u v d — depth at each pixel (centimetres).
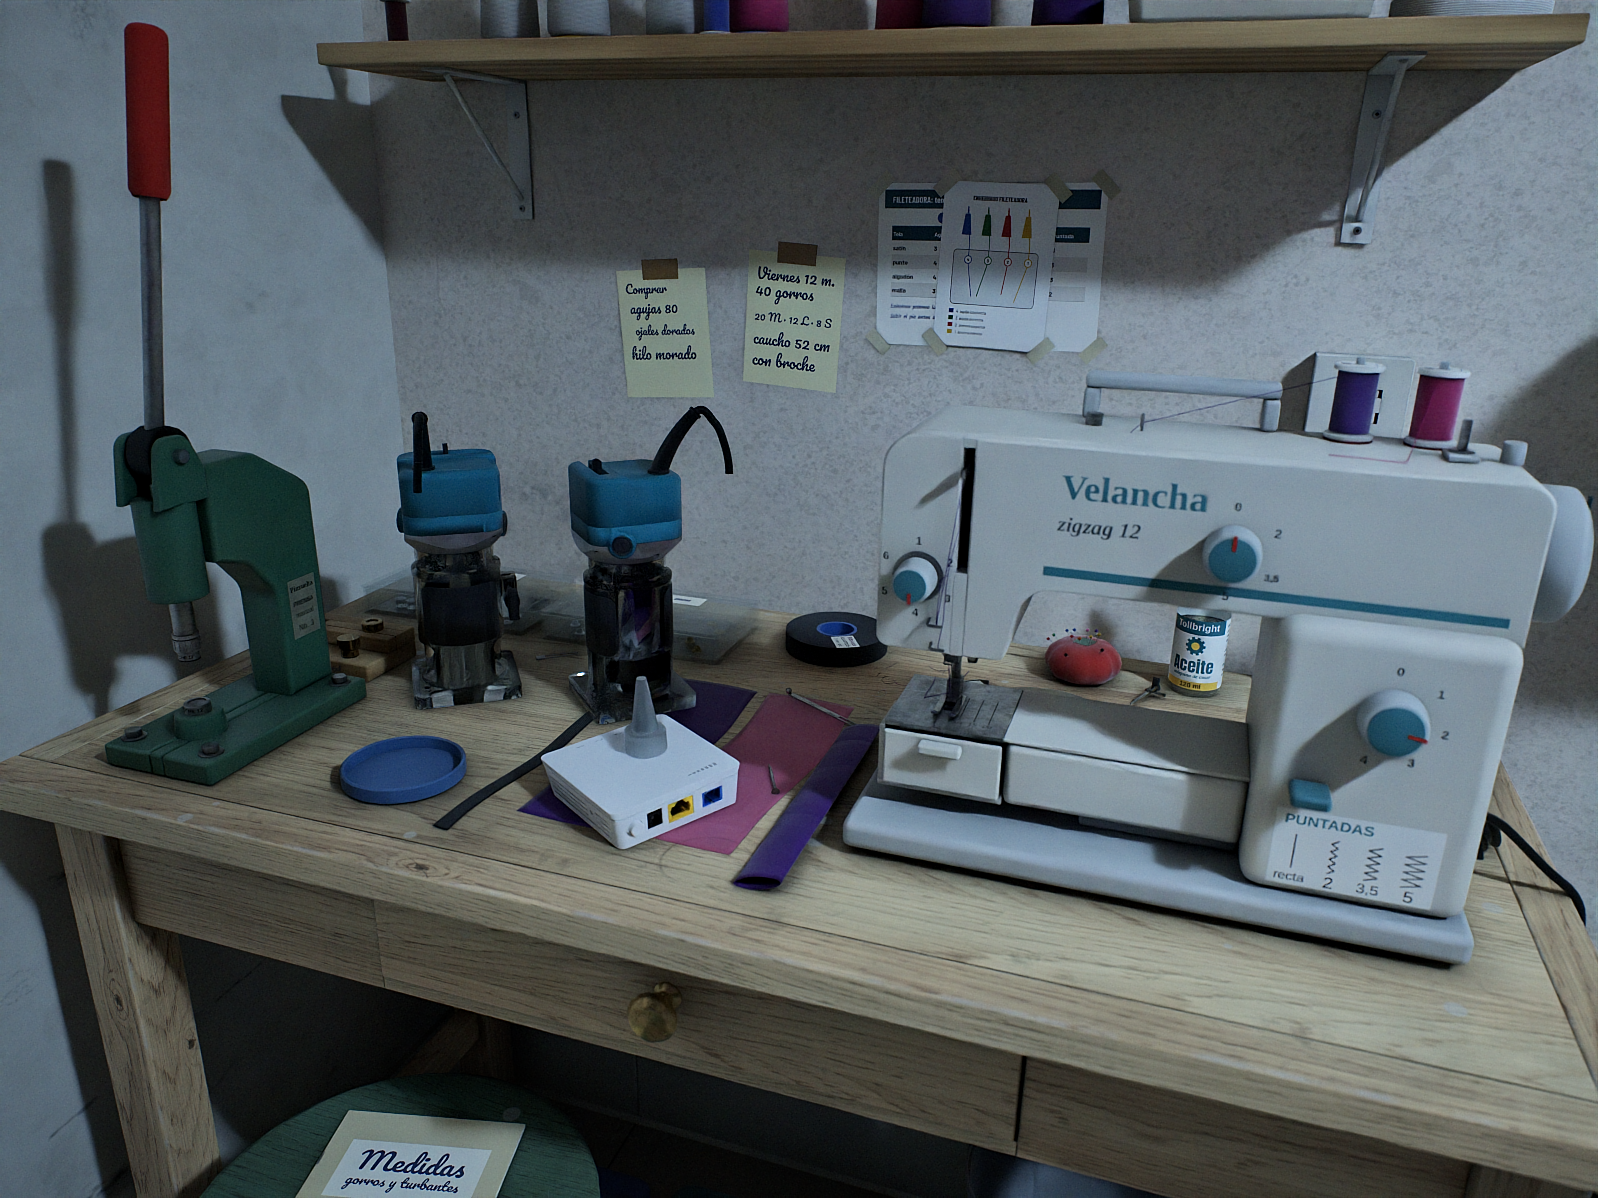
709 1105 150.5
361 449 128.2
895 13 95.0
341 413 124.5
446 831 79.8
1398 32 77.8
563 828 80.5
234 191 107.3
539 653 110.7
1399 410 97.2
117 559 100.3
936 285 109.4
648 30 101.0
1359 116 94.5
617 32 111.9
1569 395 95.7
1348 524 63.5
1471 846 65.4
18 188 88.1
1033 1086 69.2
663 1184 145.5
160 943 94.8
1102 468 66.9
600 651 96.8
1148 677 108.1
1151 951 68.6
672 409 122.4
